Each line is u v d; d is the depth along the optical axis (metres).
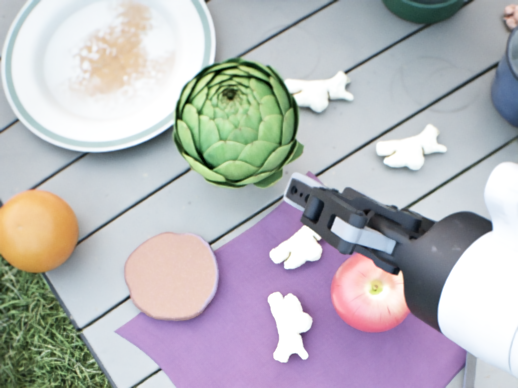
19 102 0.731
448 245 0.442
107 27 0.752
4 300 1.435
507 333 0.415
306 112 0.745
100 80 0.746
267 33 0.753
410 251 0.456
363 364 0.722
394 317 0.669
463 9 0.754
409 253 0.456
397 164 0.727
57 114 0.732
